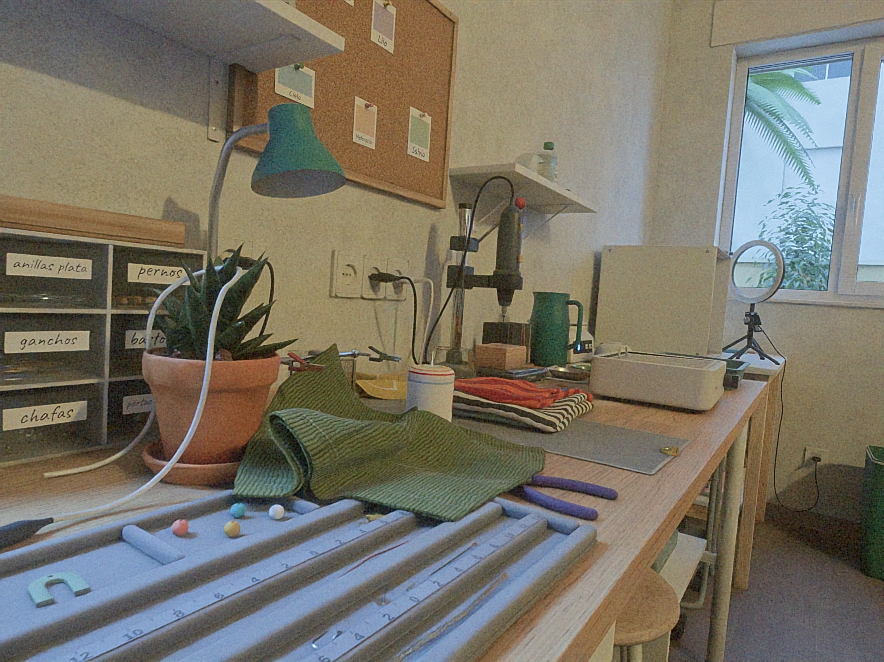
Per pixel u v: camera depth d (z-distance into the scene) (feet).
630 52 7.623
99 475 1.472
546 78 5.516
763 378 6.088
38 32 2.007
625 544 1.274
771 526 8.184
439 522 1.291
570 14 5.853
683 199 9.143
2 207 1.438
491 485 1.456
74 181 2.147
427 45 3.821
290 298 3.082
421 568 1.069
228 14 2.138
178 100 2.456
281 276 3.017
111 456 1.530
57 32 2.056
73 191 2.147
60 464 1.534
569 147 6.158
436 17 3.876
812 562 7.059
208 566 0.980
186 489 1.418
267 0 2.064
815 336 8.170
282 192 2.254
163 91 2.398
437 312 4.298
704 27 8.943
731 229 9.188
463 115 4.347
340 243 3.364
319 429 1.357
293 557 1.014
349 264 3.408
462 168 4.192
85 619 0.817
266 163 1.972
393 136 3.613
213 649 0.748
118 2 2.104
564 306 4.669
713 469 2.203
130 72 2.280
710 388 2.935
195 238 2.583
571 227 6.423
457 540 1.191
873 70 8.083
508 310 5.292
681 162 9.154
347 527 1.229
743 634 5.351
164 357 1.400
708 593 6.089
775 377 8.228
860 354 7.880
